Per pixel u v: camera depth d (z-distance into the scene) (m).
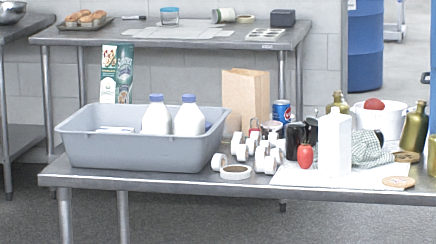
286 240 5.513
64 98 6.716
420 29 10.933
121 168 3.616
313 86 6.363
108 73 3.929
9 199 6.168
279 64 5.713
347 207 5.962
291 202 6.060
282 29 5.891
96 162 3.627
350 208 5.946
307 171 3.555
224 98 4.007
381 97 8.294
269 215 5.868
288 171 3.559
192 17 6.419
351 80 8.386
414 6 12.280
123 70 4.005
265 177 3.518
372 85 8.458
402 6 10.552
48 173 3.603
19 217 5.909
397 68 9.244
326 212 5.894
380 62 8.497
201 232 5.646
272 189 3.437
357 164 3.598
